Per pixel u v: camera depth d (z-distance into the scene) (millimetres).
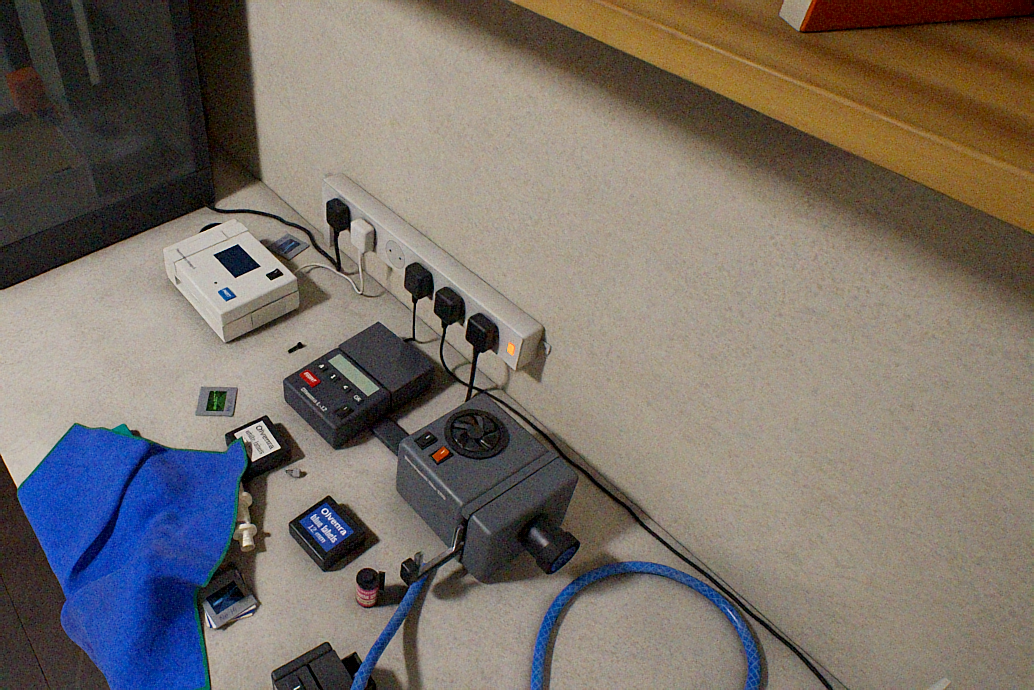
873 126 310
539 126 798
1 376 1114
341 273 1228
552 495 818
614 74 696
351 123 1091
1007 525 578
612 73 698
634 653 803
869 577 697
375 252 1115
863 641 733
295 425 1028
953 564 626
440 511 857
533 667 789
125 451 972
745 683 778
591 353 879
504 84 814
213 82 1417
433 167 976
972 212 511
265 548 905
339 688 735
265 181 1411
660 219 722
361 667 742
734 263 676
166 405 1062
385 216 1086
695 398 779
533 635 821
